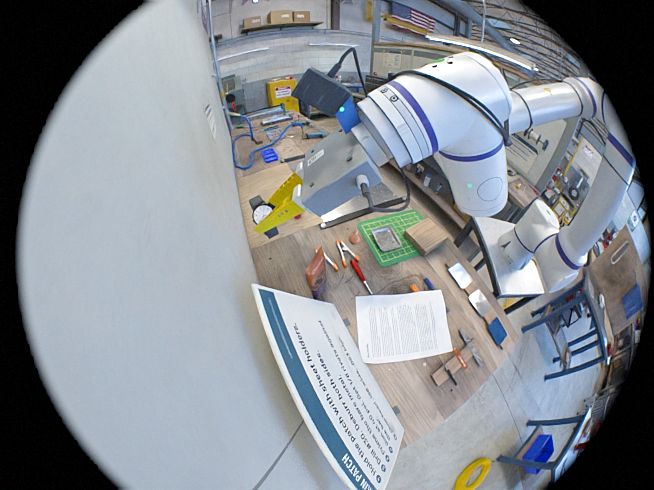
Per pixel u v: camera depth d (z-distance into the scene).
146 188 0.118
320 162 0.219
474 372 0.431
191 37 0.202
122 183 0.081
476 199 0.219
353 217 0.771
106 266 0.058
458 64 0.096
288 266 0.653
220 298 0.240
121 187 0.079
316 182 0.202
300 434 0.234
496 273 0.602
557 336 0.861
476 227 0.763
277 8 1.467
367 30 2.490
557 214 2.317
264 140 1.270
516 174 1.166
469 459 0.650
